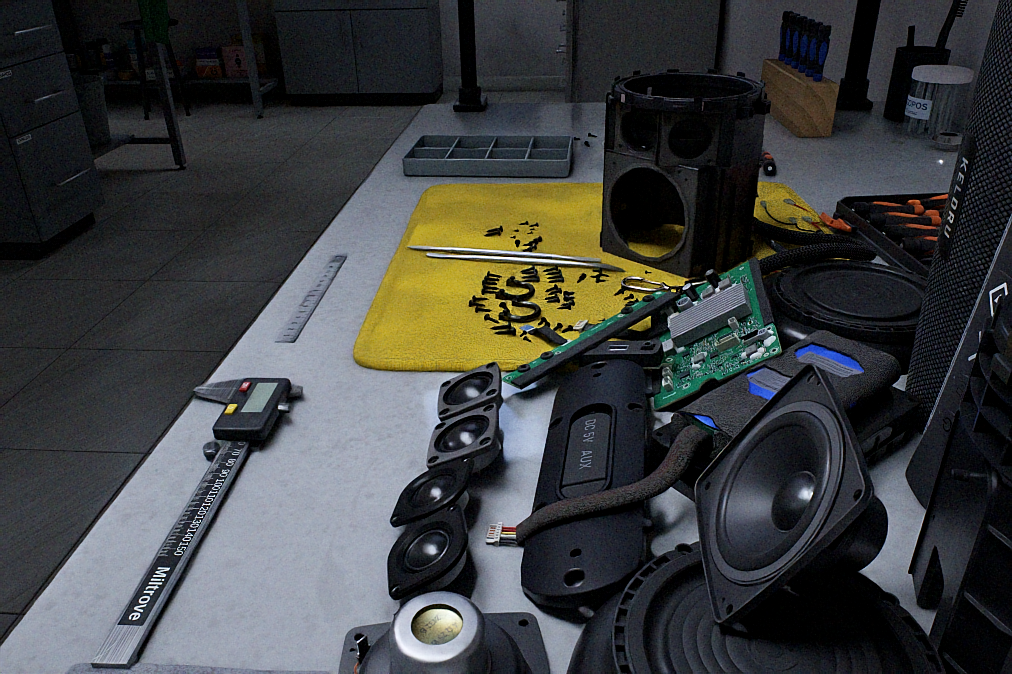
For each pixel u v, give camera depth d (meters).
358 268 0.714
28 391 1.984
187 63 5.194
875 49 1.463
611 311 0.615
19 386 2.006
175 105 4.981
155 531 0.414
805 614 0.318
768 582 0.298
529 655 0.334
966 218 0.413
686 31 2.993
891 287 0.583
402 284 0.671
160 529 0.415
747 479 0.349
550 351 0.539
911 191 0.865
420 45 4.591
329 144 4.037
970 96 1.106
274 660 0.340
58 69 2.753
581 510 0.382
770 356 0.467
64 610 0.368
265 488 0.443
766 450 0.345
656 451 0.436
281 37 4.634
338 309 0.641
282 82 4.912
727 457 0.369
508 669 0.302
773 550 0.300
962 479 0.304
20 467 1.706
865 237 0.728
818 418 0.317
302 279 0.695
